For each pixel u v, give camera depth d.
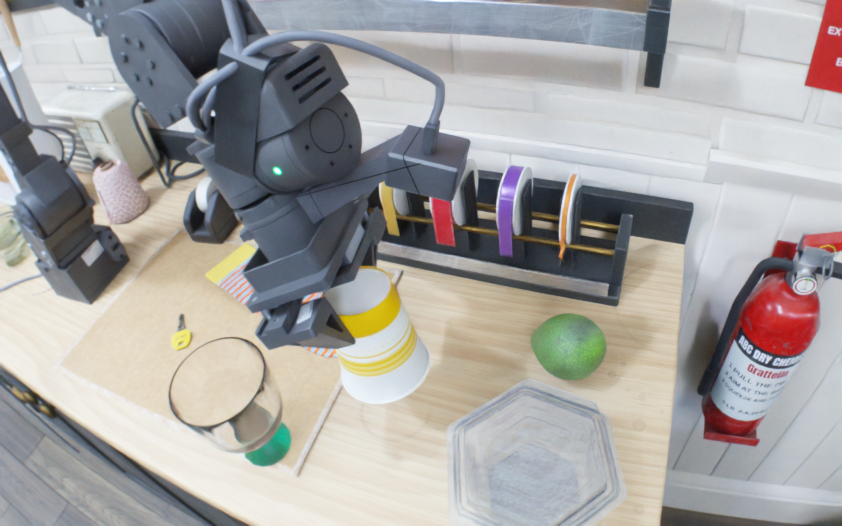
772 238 0.645
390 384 0.379
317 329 0.308
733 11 0.487
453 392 0.489
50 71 0.805
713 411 0.740
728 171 0.584
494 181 0.674
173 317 0.543
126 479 1.162
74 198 0.492
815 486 1.040
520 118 0.625
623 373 0.509
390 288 0.363
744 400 0.677
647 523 0.387
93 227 0.573
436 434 0.452
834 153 0.549
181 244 0.647
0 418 1.222
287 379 0.489
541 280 0.580
